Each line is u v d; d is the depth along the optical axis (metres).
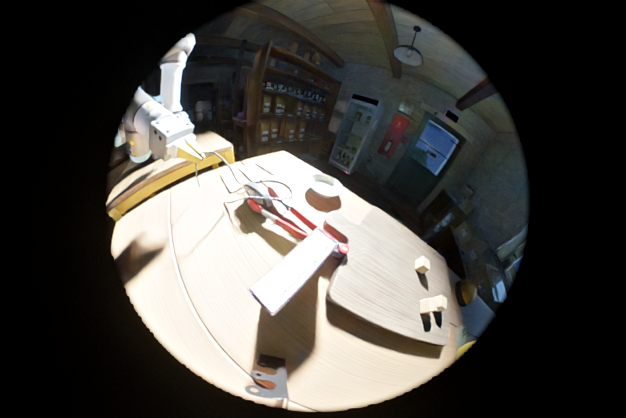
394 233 0.210
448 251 1.076
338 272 0.133
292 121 1.505
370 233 0.195
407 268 0.152
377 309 0.099
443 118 1.129
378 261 0.155
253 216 0.182
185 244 0.102
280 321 0.086
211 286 0.085
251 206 0.181
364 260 0.153
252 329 0.069
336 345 0.072
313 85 1.277
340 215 0.210
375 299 0.110
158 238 0.079
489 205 0.568
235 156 1.971
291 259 0.085
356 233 0.188
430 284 0.128
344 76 1.845
